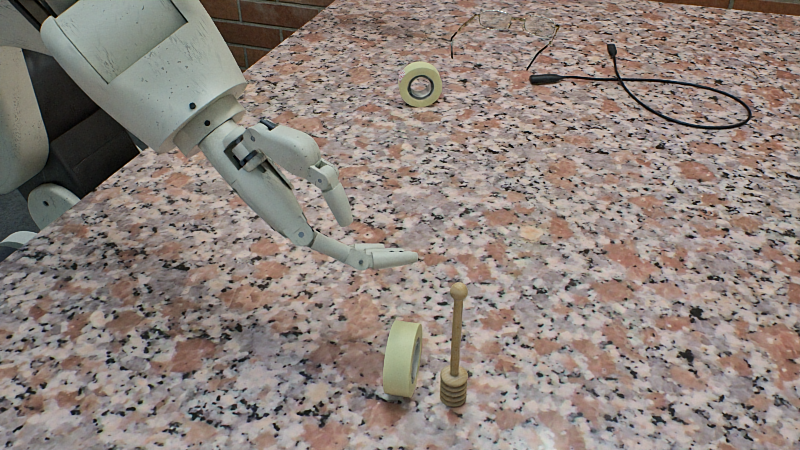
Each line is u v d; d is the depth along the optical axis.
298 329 0.611
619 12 1.222
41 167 0.813
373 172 0.814
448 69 1.039
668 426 0.526
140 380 0.567
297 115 0.928
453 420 0.533
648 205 0.756
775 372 0.568
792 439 0.516
